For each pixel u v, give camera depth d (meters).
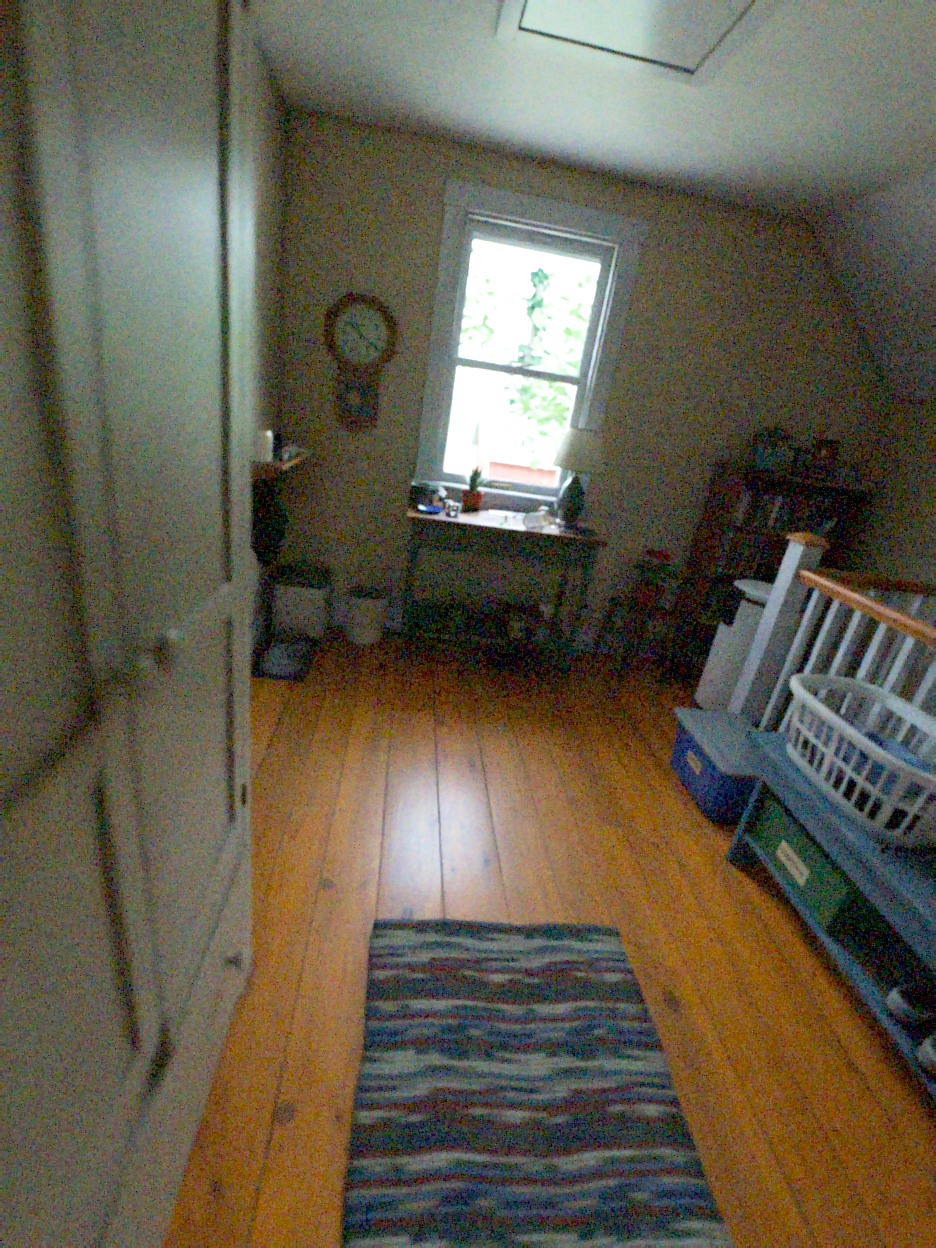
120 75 0.427
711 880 1.811
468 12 1.596
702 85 1.737
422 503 2.746
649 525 3.200
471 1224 0.954
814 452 2.852
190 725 0.755
